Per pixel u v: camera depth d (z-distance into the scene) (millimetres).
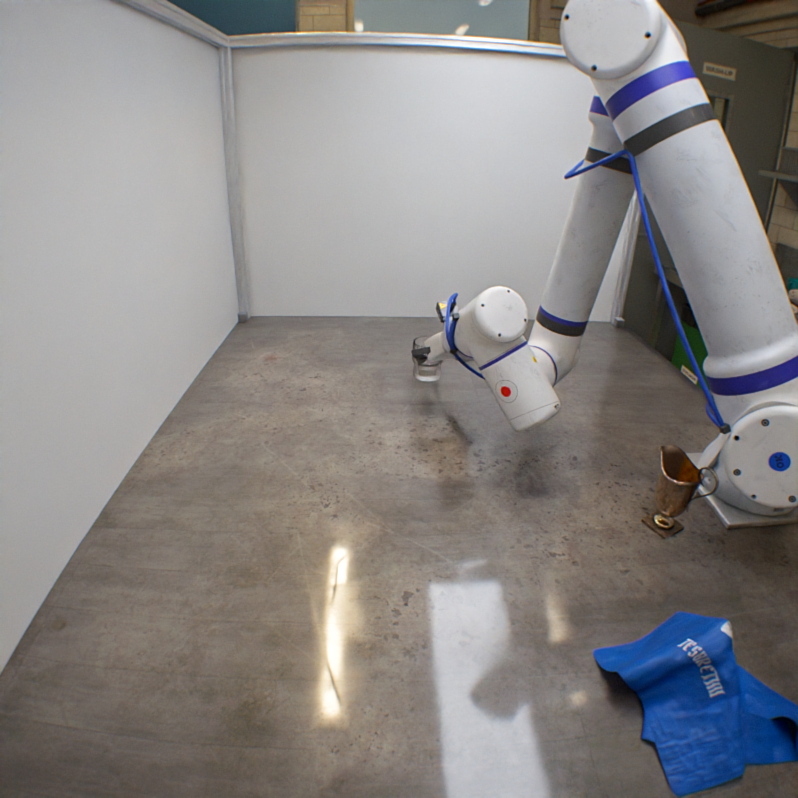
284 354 1410
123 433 892
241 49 1311
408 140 1455
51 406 672
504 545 775
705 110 568
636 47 549
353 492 883
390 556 750
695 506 856
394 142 1456
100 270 797
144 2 777
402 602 674
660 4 2748
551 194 1539
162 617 629
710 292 626
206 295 1334
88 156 727
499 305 850
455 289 1677
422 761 482
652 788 442
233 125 1401
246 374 1291
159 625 617
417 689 559
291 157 1464
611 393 1247
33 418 629
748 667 563
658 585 697
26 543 602
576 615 654
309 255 1607
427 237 1594
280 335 1539
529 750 491
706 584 694
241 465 942
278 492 876
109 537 753
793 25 2033
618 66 571
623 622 641
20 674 523
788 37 2087
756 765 447
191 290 1224
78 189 710
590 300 916
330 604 667
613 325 1712
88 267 759
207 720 508
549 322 950
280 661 585
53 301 669
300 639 615
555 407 892
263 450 989
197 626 621
